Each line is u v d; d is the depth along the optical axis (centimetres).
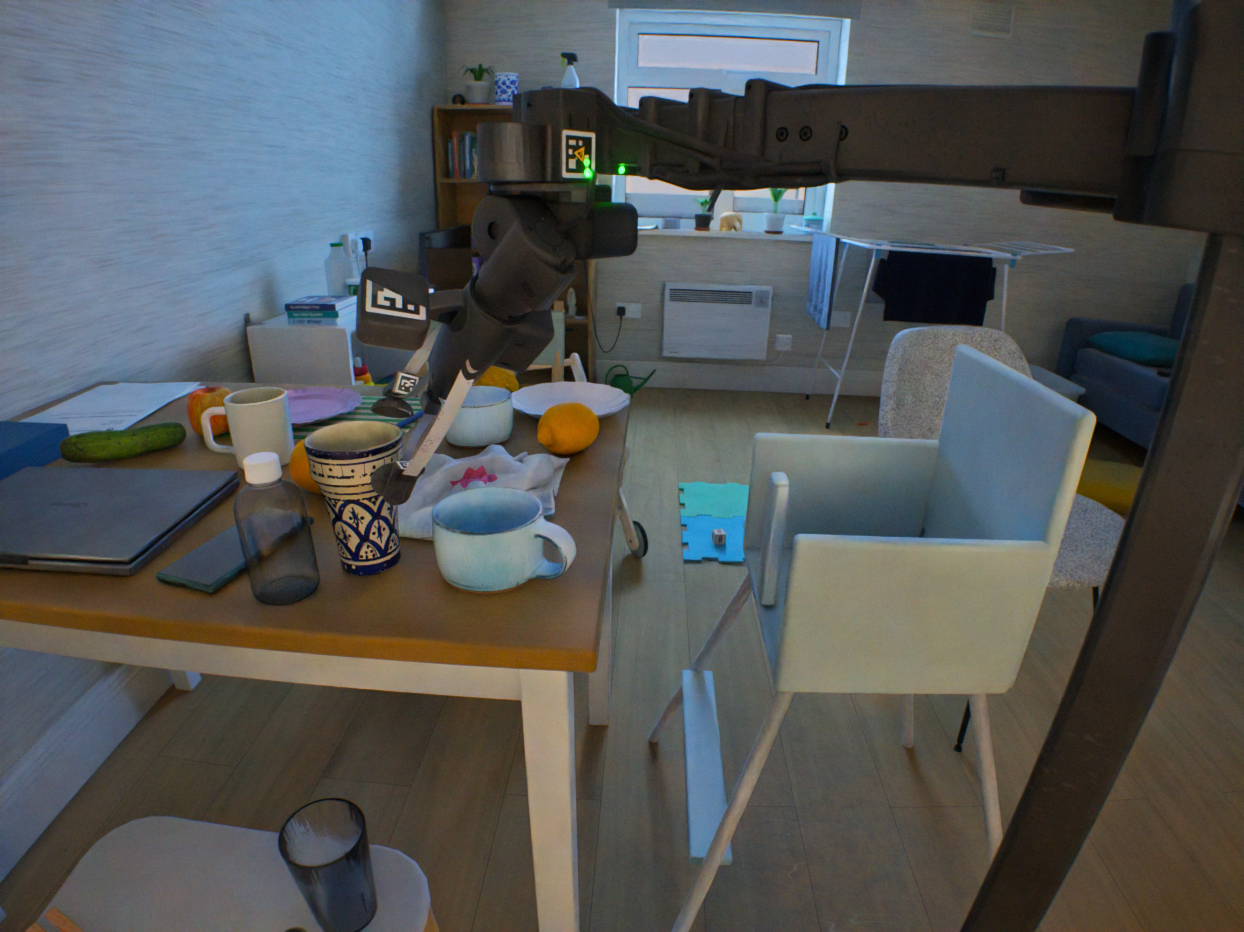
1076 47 317.4
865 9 317.2
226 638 55.4
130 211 131.0
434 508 62.7
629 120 41.7
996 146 29.3
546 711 60.5
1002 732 143.7
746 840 118.6
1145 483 26.1
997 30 316.8
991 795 84.5
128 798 117.5
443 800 124.6
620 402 112.9
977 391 90.0
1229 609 188.1
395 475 56.2
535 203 43.8
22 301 105.6
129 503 70.4
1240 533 236.7
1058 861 32.7
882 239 361.5
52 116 106.8
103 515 67.5
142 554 62.2
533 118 42.8
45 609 55.5
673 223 367.4
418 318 44.7
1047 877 33.3
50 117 106.4
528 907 105.1
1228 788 124.7
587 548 69.9
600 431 103.4
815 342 385.2
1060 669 163.9
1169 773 129.9
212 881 60.8
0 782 99.9
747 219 380.0
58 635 61.8
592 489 83.6
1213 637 175.0
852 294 373.8
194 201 152.2
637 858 114.7
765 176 37.2
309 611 57.6
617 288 377.3
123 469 79.1
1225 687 154.8
